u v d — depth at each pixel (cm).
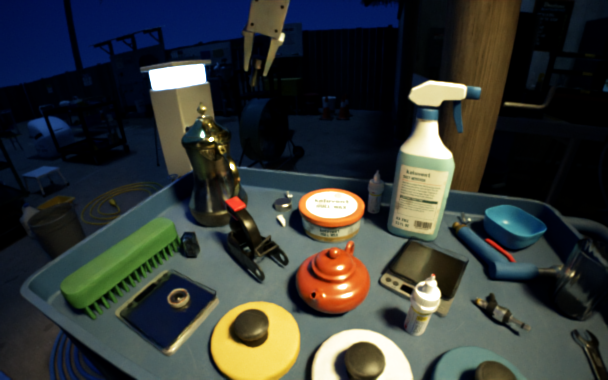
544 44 357.9
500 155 272.0
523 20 73.7
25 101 1000.4
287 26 509.0
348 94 555.3
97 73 777.1
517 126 78.2
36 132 371.5
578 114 207.9
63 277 36.6
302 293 32.9
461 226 44.9
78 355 94.8
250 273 40.9
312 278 33.4
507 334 27.5
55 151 387.0
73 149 367.0
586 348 23.6
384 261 41.8
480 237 45.2
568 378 21.6
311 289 32.2
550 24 342.0
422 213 42.8
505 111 89.1
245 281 39.3
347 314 33.1
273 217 55.5
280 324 29.8
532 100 91.1
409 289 35.2
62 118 661.1
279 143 280.2
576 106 205.9
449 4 55.0
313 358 27.7
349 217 45.0
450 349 27.0
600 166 156.9
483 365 20.6
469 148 62.8
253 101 250.2
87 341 23.8
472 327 29.1
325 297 31.0
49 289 34.4
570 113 210.6
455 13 53.5
